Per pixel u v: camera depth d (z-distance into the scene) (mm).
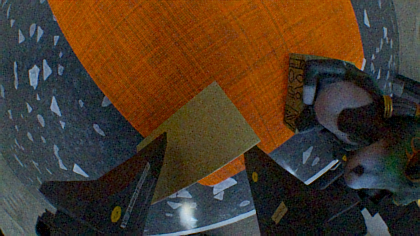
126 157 133
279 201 57
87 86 97
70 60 83
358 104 57
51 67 79
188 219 203
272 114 134
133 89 106
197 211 192
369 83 50
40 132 100
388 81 160
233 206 199
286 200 52
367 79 52
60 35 70
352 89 63
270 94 125
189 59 104
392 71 151
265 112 132
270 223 59
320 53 114
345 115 63
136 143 128
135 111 114
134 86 105
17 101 71
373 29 105
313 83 87
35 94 81
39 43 62
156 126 122
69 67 85
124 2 75
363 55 121
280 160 167
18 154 99
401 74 150
